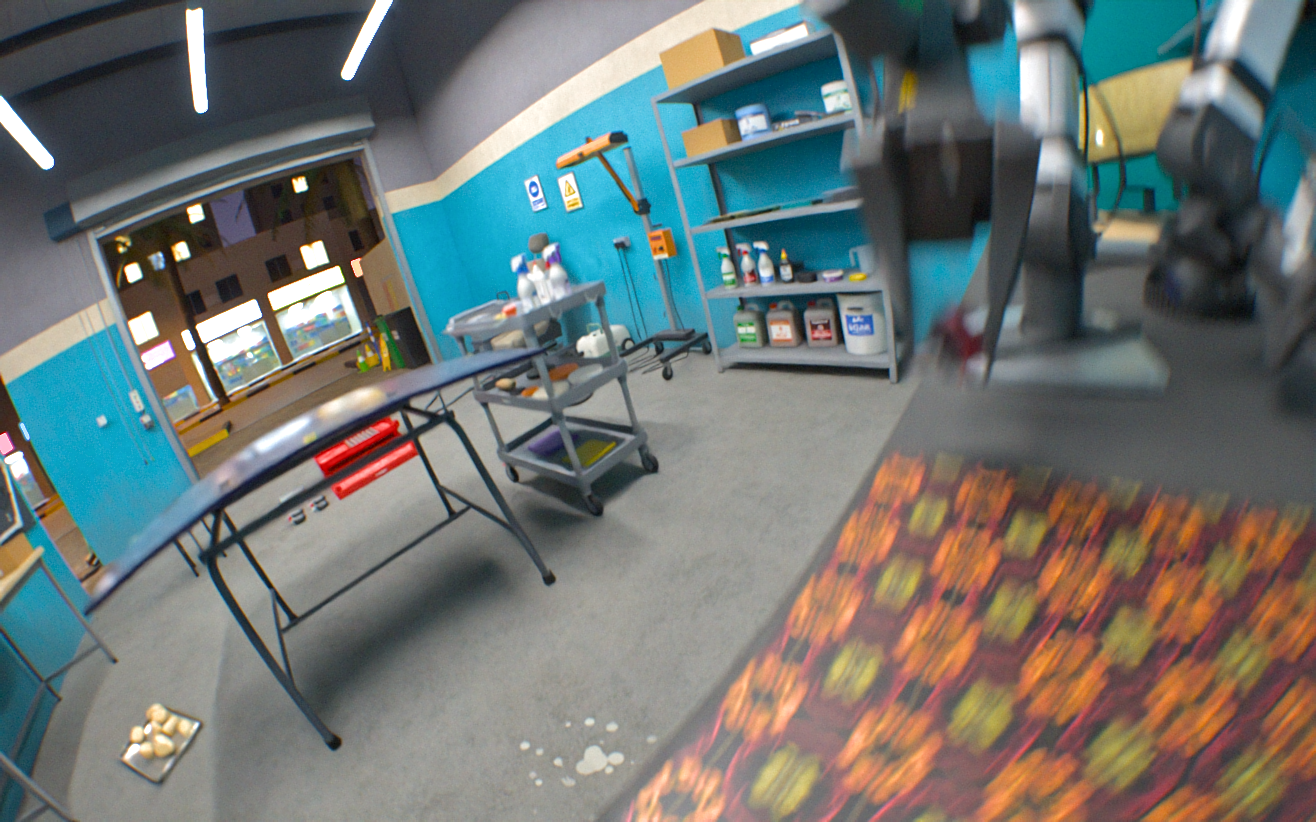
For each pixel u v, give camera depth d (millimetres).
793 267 2791
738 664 206
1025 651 152
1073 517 200
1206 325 304
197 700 1349
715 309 3507
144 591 2381
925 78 197
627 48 2853
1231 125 152
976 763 122
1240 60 124
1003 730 128
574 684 1231
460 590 1757
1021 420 298
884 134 188
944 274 2256
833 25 195
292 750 1117
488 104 4091
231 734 1182
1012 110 152
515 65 3608
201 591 2209
